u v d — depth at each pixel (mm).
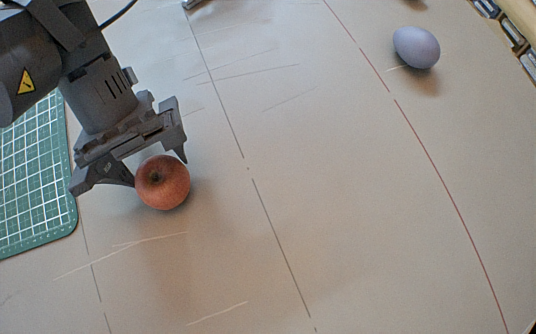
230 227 354
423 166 375
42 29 165
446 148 383
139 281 332
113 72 234
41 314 312
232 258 341
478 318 299
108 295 325
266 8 482
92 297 323
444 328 299
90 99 225
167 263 339
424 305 312
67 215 358
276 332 309
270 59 441
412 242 340
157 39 463
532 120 398
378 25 466
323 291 324
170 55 450
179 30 469
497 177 365
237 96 418
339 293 323
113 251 344
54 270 334
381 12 478
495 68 436
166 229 354
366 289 323
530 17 405
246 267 337
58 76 194
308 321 313
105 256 342
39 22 161
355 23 467
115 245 347
